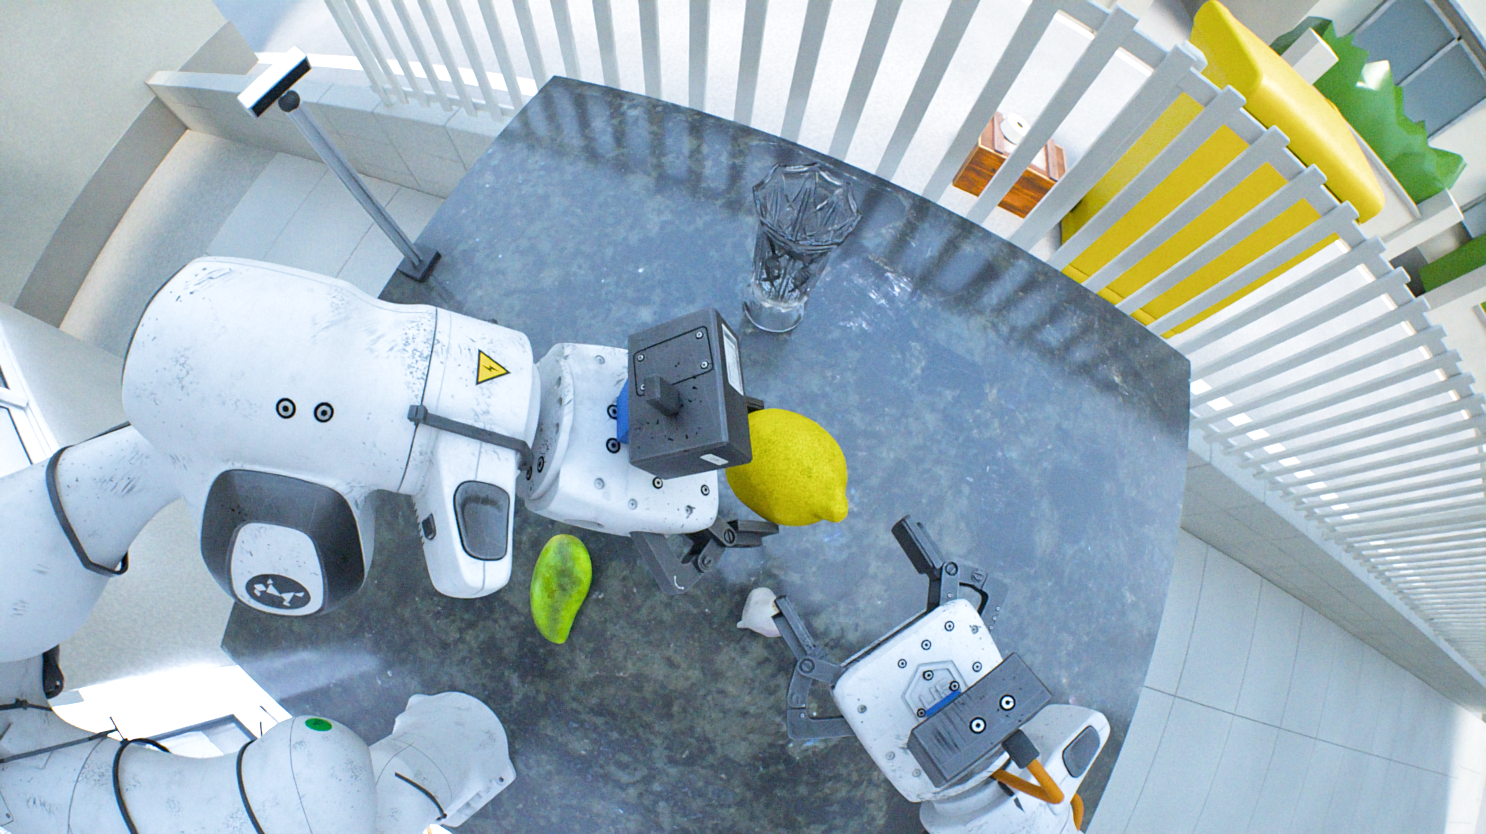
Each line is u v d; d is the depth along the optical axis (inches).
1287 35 70.77
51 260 60.20
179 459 5.28
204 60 78.89
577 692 23.58
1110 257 67.87
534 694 23.43
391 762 14.77
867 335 29.38
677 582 10.54
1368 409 22.51
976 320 30.00
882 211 32.01
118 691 13.67
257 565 6.17
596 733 23.00
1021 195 76.16
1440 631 32.00
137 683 15.25
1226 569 59.67
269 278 5.68
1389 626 42.23
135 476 7.56
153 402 4.56
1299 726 49.52
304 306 5.88
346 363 6.25
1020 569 25.76
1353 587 42.28
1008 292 30.74
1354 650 52.94
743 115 38.01
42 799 4.12
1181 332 71.43
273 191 75.25
